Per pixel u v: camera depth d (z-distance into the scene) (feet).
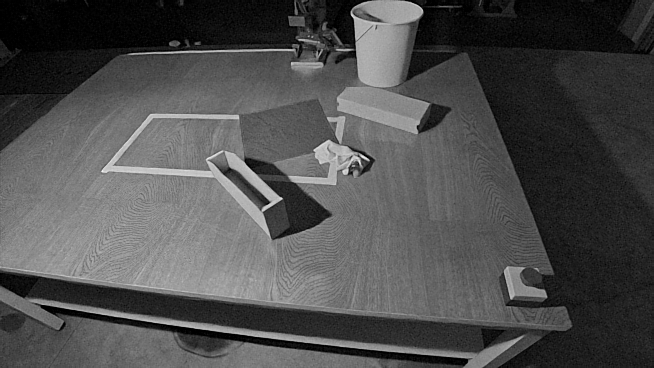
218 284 2.372
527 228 2.566
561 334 4.143
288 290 2.314
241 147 3.478
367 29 3.652
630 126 7.116
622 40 10.386
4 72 11.352
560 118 7.429
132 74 4.929
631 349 3.936
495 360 2.849
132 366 4.148
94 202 3.026
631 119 7.298
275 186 3.043
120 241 2.687
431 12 12.691
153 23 13.746
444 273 2.340
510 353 2.654
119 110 4.188
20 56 12.369
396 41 3.681
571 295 4.499
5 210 3.017
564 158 6.476
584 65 9.207
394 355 4.111
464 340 3.476
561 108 7.710
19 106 9.371
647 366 3.782
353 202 2.857
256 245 2.596
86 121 4.057
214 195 3.004
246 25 12.693
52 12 12.616
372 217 2.731
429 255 2.450
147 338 4.403
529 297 2.012
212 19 13.505
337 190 2.966
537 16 12.076
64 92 9.761
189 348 4.292
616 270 4.712
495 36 10.832
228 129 3.724
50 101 9.431
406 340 3.516
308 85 4.326
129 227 2.789
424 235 2.578
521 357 3.989
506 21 11.778
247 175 2.846
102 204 3.002
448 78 4.283
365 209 2.795
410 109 3.471
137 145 3.619
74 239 2.725
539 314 2.087
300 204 2.873
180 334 4.428
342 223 2.704
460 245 2.495
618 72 8.866
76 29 14.132
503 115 7.600
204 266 2.483
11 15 12.583
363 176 3.074
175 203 2.960
